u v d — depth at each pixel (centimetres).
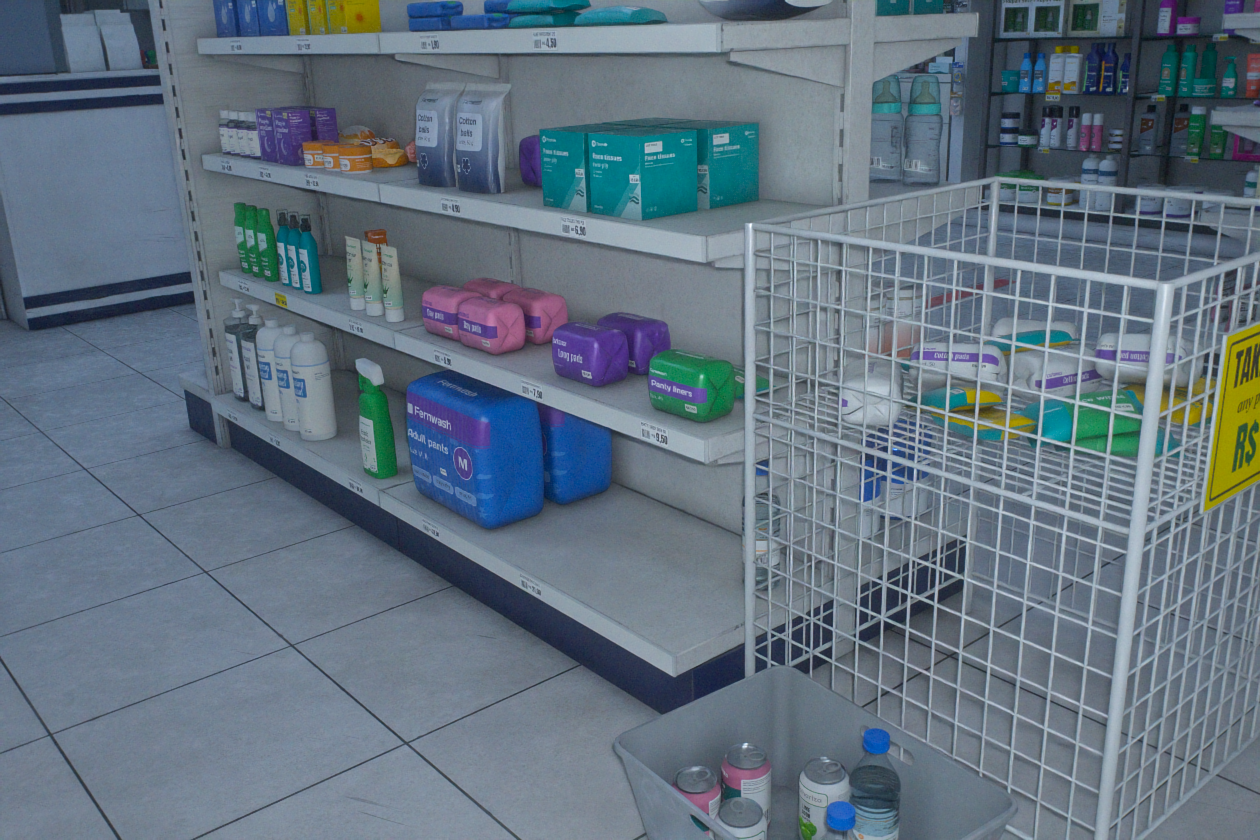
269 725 185.6
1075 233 547.1
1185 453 141.8
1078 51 534.8
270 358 277.2
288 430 276.0
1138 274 471.5
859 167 173.5
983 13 581.2
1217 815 157.5
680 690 179.1
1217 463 128.7
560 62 219.9
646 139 167.9
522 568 201.9
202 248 294.3
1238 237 312.1
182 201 290.2
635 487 233.0
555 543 211.1
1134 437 141.1
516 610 212.7
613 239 171.6
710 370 170.7
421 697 191.9
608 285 224.5
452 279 268.7
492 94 201.2
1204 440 291.5
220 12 275.2
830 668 196.1
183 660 205.8
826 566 194.8
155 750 180.2
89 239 449.4
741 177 182.0
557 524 219.1
